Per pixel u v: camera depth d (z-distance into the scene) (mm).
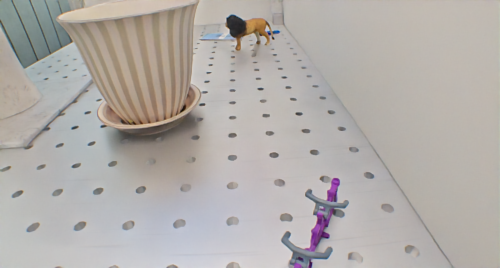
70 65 724
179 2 426
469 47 187
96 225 266
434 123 231
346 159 341
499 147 168
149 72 343
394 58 289
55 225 266
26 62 1560
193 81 571
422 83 244
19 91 467
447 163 217
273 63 643
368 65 354
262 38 839
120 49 314
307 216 270
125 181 321
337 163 335
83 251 240
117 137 404
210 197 297
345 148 360
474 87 185
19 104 466
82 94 547
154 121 403
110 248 243
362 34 363
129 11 438
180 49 361
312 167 331
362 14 357
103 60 324
